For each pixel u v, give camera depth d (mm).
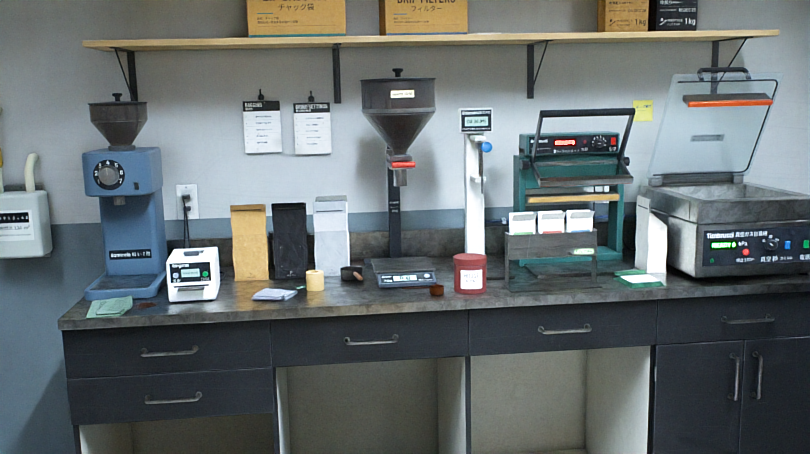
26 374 2794
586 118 2855
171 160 2723
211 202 2762
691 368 2419
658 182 2767
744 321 2369
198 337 2237
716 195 2762
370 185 2812
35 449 2844
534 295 2304
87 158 2357
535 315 2335
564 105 2839
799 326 2435
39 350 2785
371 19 2715
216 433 2898
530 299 2302
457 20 2507
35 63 2621
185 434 2886
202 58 2676
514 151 2847
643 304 2366
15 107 2638
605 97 2850
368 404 2943
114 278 2491
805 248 2425
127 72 2658
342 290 2413
